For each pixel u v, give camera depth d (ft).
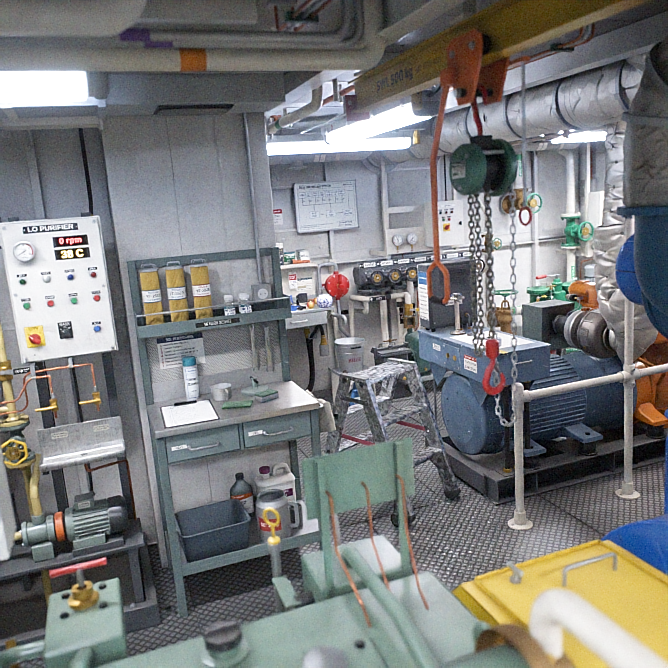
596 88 10.263
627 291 7.803
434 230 6.426
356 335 19.988
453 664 3.192
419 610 4.716
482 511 11.543
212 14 5.820
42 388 9.183
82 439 8.687
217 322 9.594
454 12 6.881
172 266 9.518
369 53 6.232
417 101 8.684
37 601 9.693
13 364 9.965
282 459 10.886
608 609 4.996
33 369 8.382
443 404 13.258
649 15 7.625
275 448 10.809
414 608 4.743
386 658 4.249
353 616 4.704
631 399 11.330
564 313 14.137
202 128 9.583
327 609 4.808
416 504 11.991
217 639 4.288
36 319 8.414
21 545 9.118
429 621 4.586
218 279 10.024
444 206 18.306
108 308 8.704
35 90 5.929
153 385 9.892
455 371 12.431
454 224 18.515
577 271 22.557
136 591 9.029
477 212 6.260
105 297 8.668
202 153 9.640
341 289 18.276
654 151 6.200
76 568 5.113
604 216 11.877
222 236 9.939
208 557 9.262
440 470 12.051
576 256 22.439
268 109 8.048
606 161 11.722
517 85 9.959
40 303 8.400
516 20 5.362
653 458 13.103
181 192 9.624
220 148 9.719
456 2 5.337
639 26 7.869
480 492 12.279
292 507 10.028
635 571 5.456
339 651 3.785
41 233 8.273
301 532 9.854
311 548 10.731
